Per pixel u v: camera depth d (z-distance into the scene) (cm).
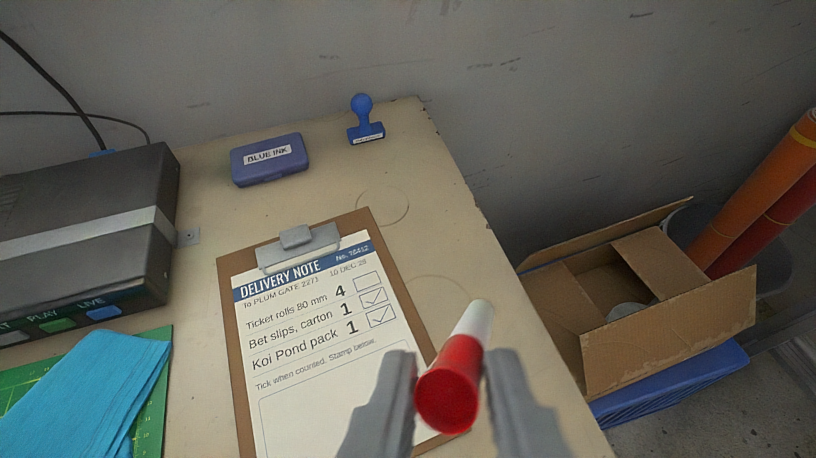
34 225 41.0
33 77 44.3
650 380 74.1
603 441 29.6
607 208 101.2
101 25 42.3
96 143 51.9
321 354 34.7
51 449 30.6
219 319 38.0
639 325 62.1
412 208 45.0
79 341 37.6
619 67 66.7
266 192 48.1
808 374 76.7
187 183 50.0
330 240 42.1
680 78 72.7
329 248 41.7
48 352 37.1
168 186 46.0
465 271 39.4
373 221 43.8
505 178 80.7
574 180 87.9
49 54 43.0
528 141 74.3
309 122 56.1
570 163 82.9
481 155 73.6
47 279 36.6
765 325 81.8
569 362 67.0
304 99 55.3
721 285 64.3
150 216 40.4
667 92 74.6
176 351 36.3
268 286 39.4
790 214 83.5
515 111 67.7
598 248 81.2
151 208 41.1
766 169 77.5
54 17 40.7
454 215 43.9
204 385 34.2
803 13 69.0
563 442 8.5
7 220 41.6
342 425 31.1
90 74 45.6
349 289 38.6
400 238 42.5
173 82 48.8
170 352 36.1
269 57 49.7
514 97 65.4
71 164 46.7
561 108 70.2
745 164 103.6
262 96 53.3
